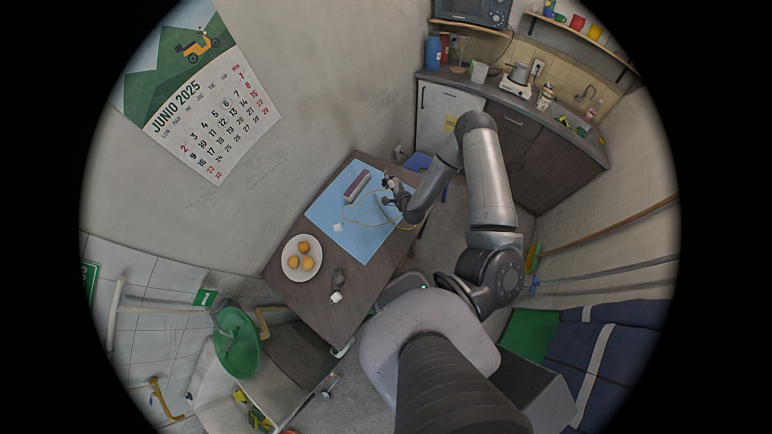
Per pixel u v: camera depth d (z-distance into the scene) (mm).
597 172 591
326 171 792
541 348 596
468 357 158
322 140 663
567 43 387
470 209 268
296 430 884
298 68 384
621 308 232
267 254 694
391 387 157
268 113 401
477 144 253
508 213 216
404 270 1352
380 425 893
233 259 531
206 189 348
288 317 1094
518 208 1396
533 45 554
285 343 862
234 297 583
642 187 268
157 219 239
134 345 171
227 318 485
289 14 238
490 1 371
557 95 714
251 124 375
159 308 255
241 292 614
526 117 729
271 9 197
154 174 200
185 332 372
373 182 784
